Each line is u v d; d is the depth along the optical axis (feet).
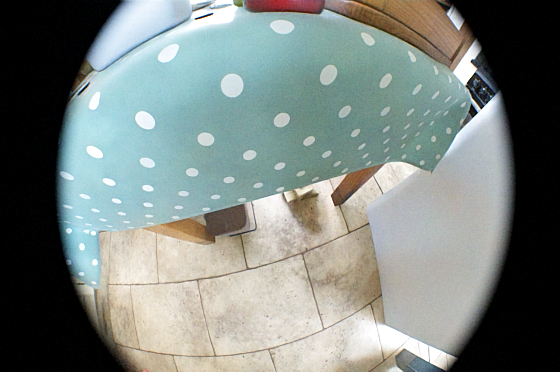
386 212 1.990
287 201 2.539
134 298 1.575
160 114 0.200
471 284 0.532
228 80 0.210
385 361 1.401
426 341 0.818
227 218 1.841
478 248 0.542
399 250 1.659
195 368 1.275
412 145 0.786
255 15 0.174
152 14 0.215
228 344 1.591
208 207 0.639
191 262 2.102
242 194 0.633
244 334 1.702
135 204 0.392
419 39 0.409
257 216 2.540
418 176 1.345
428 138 0.710
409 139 0.731
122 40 0.215
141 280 1.771
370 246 2.386
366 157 0.731
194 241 1.807
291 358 1.560
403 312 1.354
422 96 0.359
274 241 2.380
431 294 0.979
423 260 1.204
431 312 0.903
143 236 2.143
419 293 1.163
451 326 0.590
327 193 2.792
